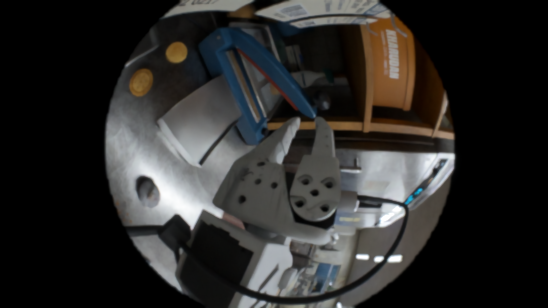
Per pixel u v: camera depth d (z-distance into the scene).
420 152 0.292
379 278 0.904
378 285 0.742
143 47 0.075
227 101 0.267
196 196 0.245
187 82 0.207
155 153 0.159
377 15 0.052
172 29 0.116
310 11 0.076
